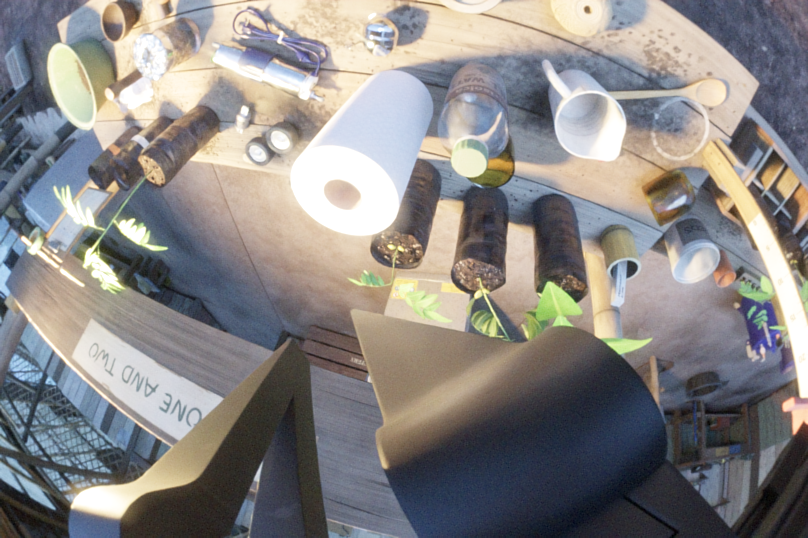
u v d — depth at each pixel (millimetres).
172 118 569
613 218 508
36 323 369
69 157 1094
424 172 512
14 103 964
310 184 331
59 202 1003
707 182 485
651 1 205
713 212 530
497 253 449
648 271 1333
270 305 2925
